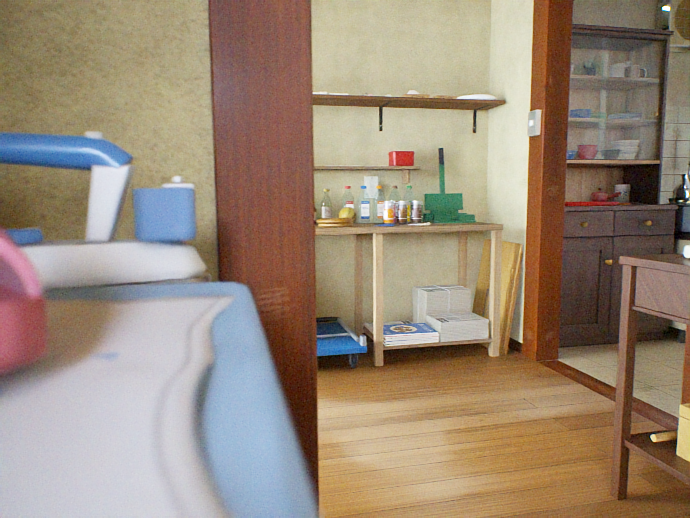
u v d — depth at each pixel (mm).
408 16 2941
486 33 3052
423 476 1613
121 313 293
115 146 473
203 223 683
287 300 711
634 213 2922
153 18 642
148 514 106
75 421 146
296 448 150
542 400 2204
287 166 690
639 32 2924
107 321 276
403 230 2606
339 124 2926
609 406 2134
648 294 1356
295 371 725
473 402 2189
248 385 183
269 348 713
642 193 3192
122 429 139
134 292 369
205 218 683
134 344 233
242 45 661
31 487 114
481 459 1714
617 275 2944
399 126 3002
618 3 3215
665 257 1381
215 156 669
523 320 2814
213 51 654
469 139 3104
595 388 2335
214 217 685
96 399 162
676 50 3326
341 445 1820
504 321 2854
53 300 332
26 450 132
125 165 470
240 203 682
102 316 287
